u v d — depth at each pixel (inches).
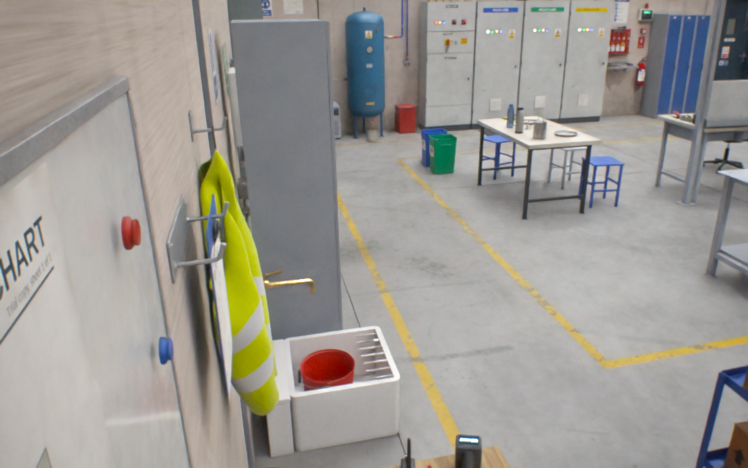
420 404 118.47
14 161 11.79
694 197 233.23
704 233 203.67
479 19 350.80
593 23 368.94
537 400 119.30
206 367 45.84
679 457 103.33
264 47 102.04
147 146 29.59
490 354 134.94
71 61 17.93
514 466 102.39
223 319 42.93
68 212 15.25
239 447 71.81
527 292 163.55
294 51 103.46
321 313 123.35
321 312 123.26
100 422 16.18
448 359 133.18
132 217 22.82
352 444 108.03
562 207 231.03
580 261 182.78
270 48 102.33
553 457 104.26
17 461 10.87
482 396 120.67
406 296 161.89
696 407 116.13
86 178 17.14
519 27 358.43
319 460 104.35
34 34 14.90
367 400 105.56
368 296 162.15
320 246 117.86
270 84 104.46
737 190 249.86
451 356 134.29
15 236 11.72
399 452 105.96
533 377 126.60
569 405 117.69
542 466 102.27
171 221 35.08
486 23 352.67
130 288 21.42
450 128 372.14
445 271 176.78
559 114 387.48
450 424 112.77
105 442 16.44
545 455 104.76
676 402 117.80
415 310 154.45
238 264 52.62
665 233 204.06
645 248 191.87
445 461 58.40
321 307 122.84
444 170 277.92
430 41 348.41
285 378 106.56
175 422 27.91
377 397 105.86
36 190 13.08
